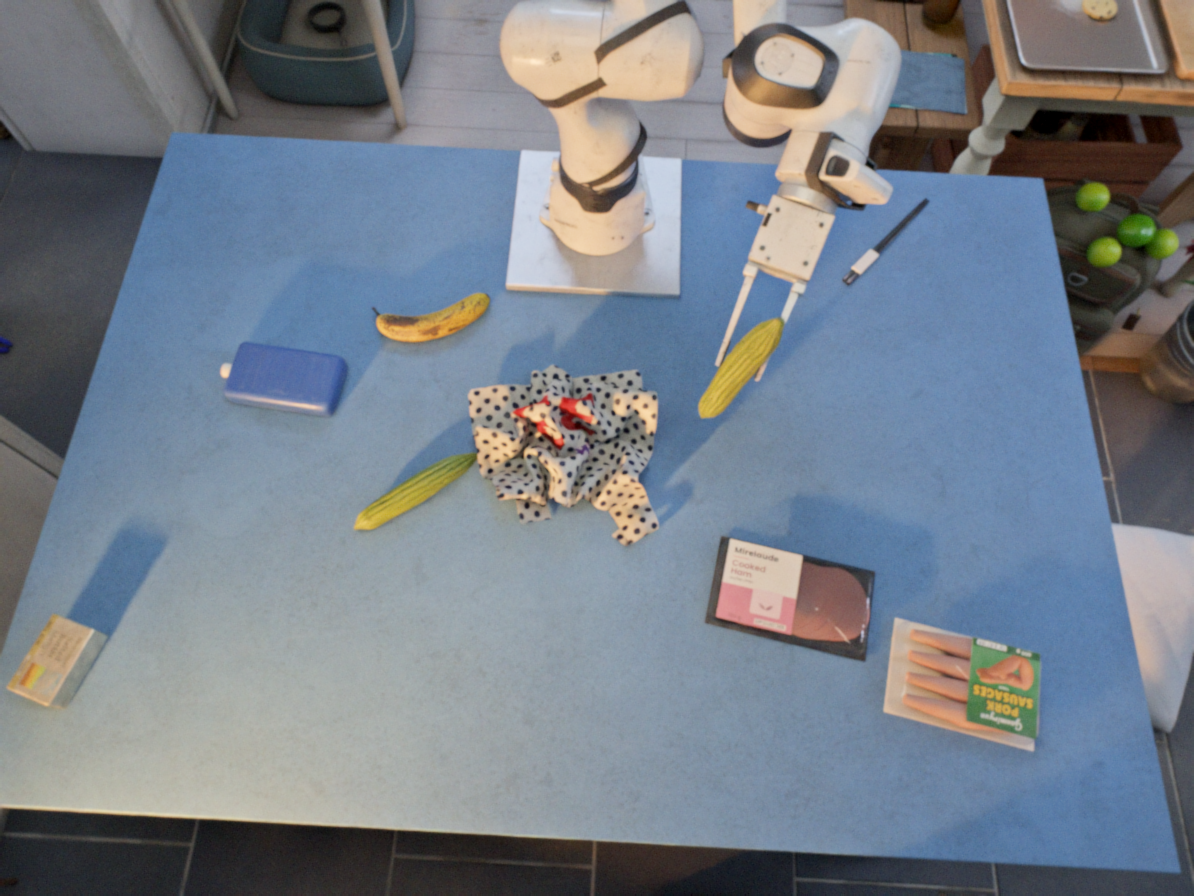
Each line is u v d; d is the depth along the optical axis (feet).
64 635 3.566
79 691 3.603
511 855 5.618
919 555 3.906
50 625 3.581
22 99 7.326
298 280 4.442
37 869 5.537
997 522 3.976
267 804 3.441
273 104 8.169
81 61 6.912
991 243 4.614
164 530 3.891
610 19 3.397
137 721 3.559
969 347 4.351
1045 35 5.270
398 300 4.404
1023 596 3.837
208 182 4.686
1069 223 6.133
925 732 3.596
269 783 3.472
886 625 3.774
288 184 4.690
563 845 5.647
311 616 3.746
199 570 3.819
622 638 3.731
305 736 3.547
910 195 4.735
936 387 4.255
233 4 8.374
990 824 3.458
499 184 4.716
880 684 3.672
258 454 4.048
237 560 3.841
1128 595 5.521
